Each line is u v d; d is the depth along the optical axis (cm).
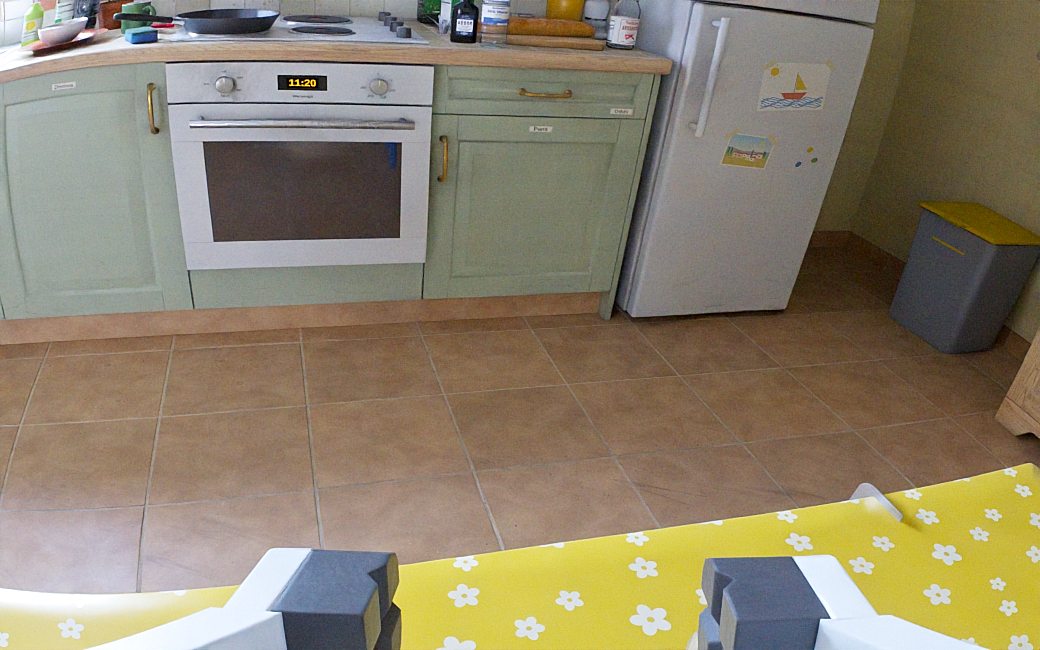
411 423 184.7
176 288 198.6
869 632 7.0
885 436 197.6
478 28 194.2
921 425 203.7
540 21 199.6
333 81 175.4
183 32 176.3
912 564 57.2
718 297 242.9
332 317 222.9
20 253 181.3
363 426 182.0
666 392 207.7
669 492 170.0
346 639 7.6
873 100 289.6
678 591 53.4
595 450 181.4
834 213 316.9
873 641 6.8
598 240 225.2
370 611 7.9
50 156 169.7
